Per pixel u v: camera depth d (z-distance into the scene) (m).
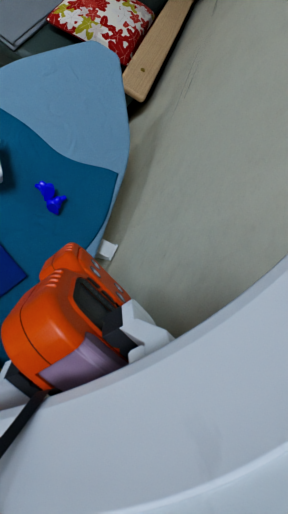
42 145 0.411
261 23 0.402
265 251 0.174
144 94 0.810
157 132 0.620
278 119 0.247
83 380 0.070
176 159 0.436
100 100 0.475
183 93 0.606
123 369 0.051
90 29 0.918
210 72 0.516
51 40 0.950
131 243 0.399
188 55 0.766
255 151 0.258
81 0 0.936
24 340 0.073
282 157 0.215
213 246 0.233
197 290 0.212
